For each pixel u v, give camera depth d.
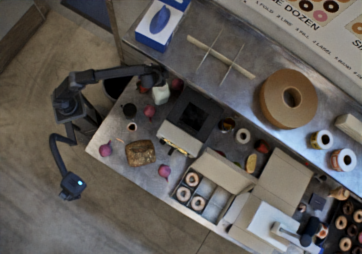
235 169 1.329
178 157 1.575
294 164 1.599
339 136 1.035
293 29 0.888
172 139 1.367
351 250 1.607
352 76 0.908
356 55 0.809
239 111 0.999
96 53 2.514
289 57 1.031
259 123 1.002
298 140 1.011
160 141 1.455
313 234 1.488
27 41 2.454
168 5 0.942
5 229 2.219
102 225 2.327
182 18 0.984
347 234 1.613
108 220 2.339
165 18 0.919
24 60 2.428
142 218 2.374
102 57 2.516
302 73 0.982
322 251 1.486
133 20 1.541
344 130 1.023
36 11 2.284
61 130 2.390
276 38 0.996
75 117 1.528
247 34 1.044
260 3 0.868
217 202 1.563
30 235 2.240
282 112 0.952
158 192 1.537
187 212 1.541
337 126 1.030
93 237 2.304
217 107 1.414
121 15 1.562
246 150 1.625
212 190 1.569
